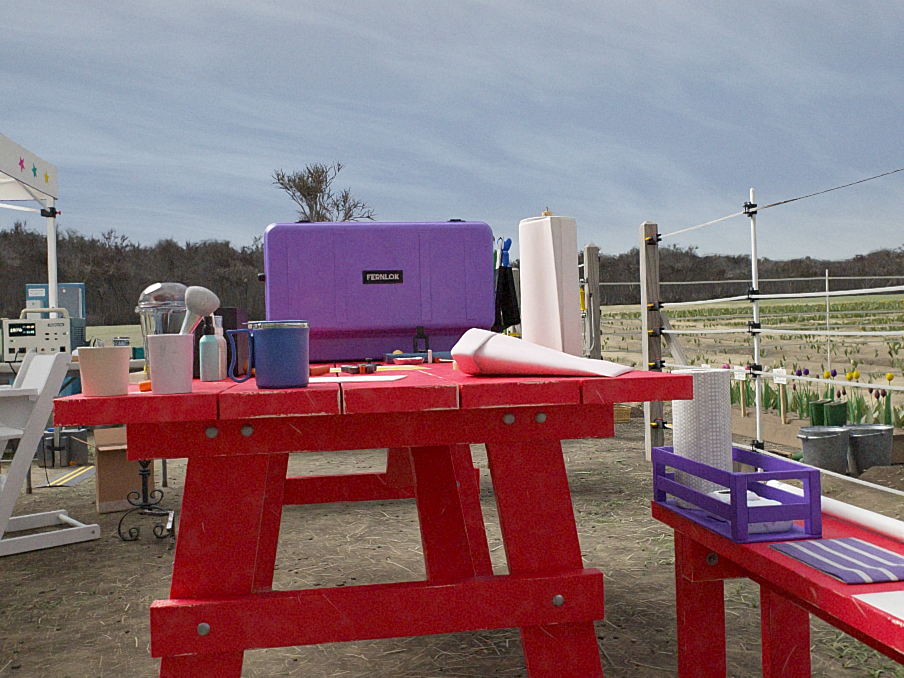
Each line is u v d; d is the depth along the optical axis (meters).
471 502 2.690
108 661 2.064
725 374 1.624
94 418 1.112
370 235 2.443
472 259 2.486
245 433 1.401
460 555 1.557
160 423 1.384
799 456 4.725
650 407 4.971
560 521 1.528
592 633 1.536
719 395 1.614
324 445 1.426
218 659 1.433
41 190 5.194
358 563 2.902
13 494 3.160
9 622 2.382
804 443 4.376
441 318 2.474
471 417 1.465
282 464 2.598
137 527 3.358
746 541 1.377
